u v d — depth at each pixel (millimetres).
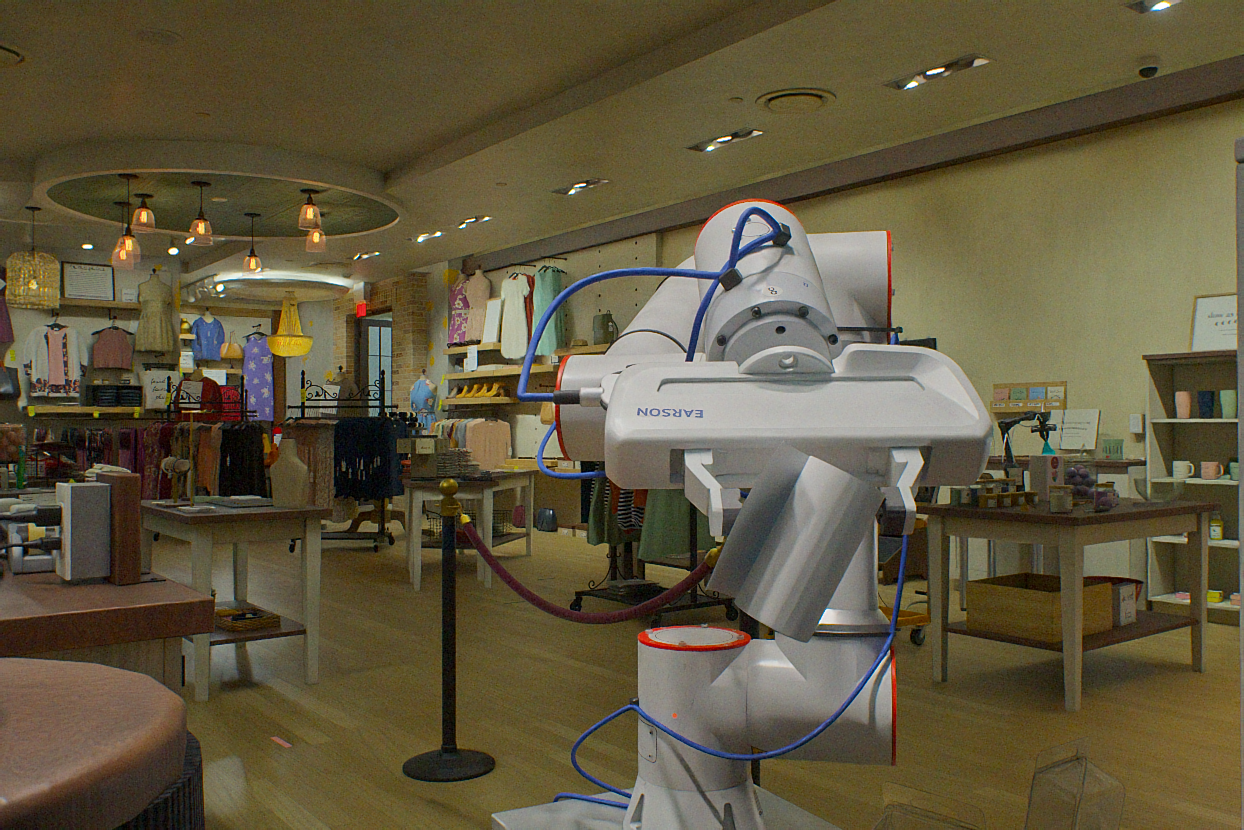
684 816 1025
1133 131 6534
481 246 11307
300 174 7972
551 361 11026
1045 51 5465
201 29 5522
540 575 7880
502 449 11962
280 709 4155
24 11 5276
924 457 550
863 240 1070
